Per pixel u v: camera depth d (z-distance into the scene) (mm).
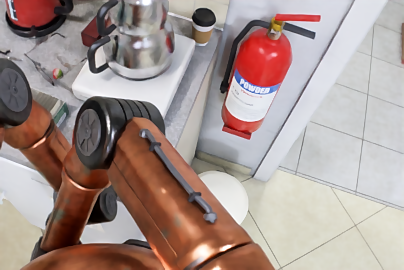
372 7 942
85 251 509
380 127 2196
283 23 961
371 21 979
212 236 361
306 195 1941
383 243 1862
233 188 1503
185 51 1038
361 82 2341
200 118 1508
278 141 1600
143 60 906
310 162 2033
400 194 2004
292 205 1907
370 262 1809
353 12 975
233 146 1772
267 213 1873
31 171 966
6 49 1045
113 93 949
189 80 1078
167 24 904
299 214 1888
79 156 503
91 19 1145
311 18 927
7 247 1648
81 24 1132
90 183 537
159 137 466
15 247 1654
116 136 462
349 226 1886
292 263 1769
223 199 1468
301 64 1213
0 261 1615
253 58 1034
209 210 377
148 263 508
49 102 921
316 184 1976
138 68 922
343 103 2245
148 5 799
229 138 1725
